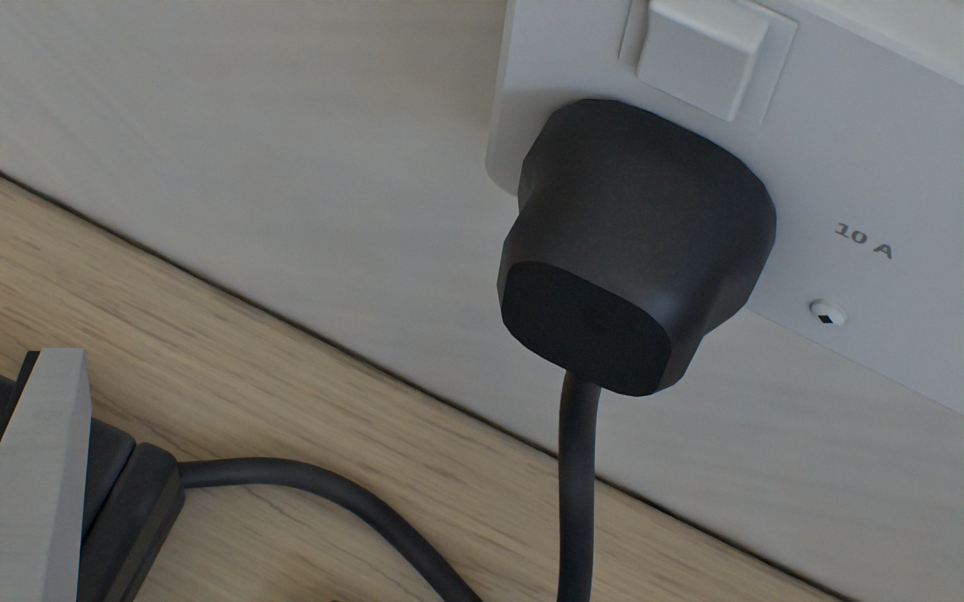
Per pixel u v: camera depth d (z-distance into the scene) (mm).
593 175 237
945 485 339
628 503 408
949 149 215
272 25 321
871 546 377
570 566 326
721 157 236
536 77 247
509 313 253
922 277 240
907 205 229
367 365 421
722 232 235
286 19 317
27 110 405
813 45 212
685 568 402
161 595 391
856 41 207
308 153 355
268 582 394
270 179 373
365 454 410
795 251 251
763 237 240
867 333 259
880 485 353
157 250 435
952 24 205
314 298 412
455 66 304
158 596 391
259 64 335
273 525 400
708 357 344
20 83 395
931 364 257
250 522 400
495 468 410
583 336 248
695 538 405
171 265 430
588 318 243
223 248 414
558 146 240
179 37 342
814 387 334
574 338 249
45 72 384
